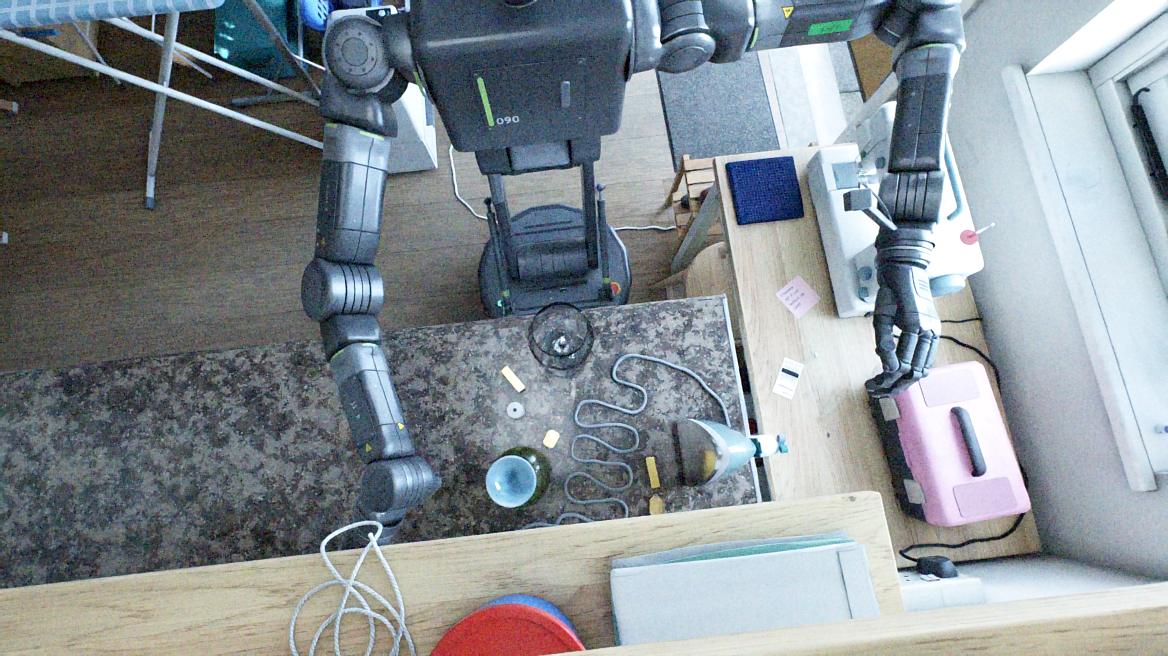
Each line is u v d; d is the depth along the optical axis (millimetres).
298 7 2080
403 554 539
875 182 1188
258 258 2047
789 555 498
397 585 533
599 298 1742
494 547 539
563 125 846
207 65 2223
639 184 2096
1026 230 1095
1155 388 929
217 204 2094
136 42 2249
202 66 2222
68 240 2068
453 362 1035
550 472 991
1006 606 206
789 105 2161
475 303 2002
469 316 1992
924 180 639
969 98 1203
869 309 1135
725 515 543
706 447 771
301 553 965
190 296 2018
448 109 772
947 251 954
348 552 541
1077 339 1011
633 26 677
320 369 1034
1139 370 936
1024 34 1052
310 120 2166
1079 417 1024
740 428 1004
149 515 981
